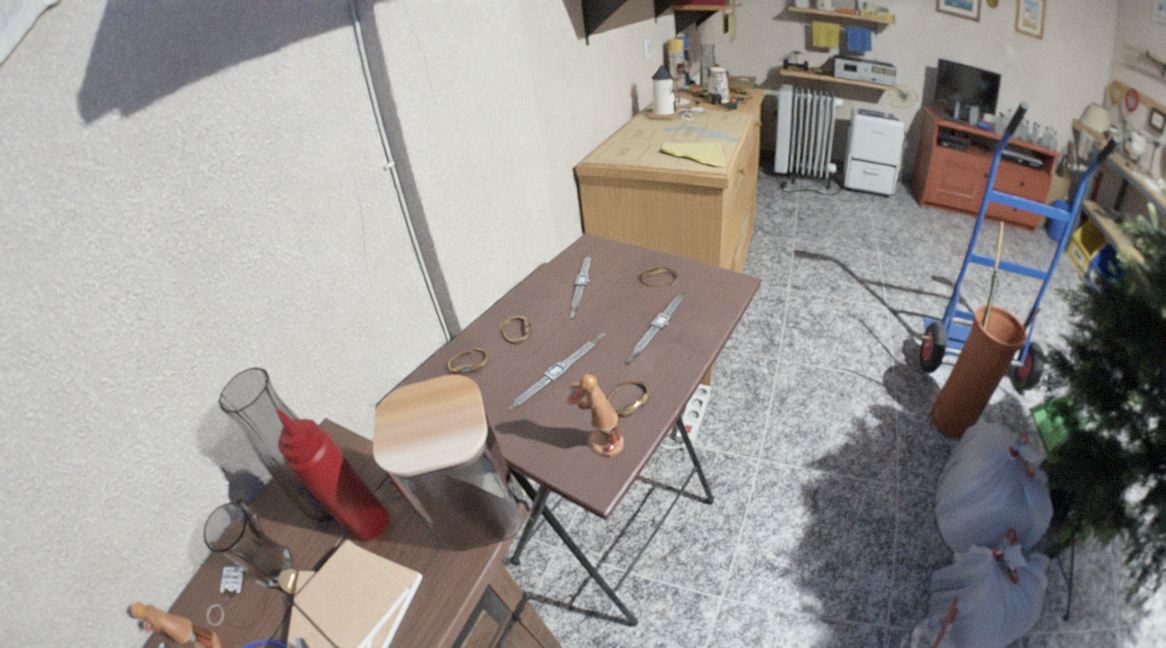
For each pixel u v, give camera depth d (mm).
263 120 482
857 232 2357
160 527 394
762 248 2305
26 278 233
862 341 1712
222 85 413
